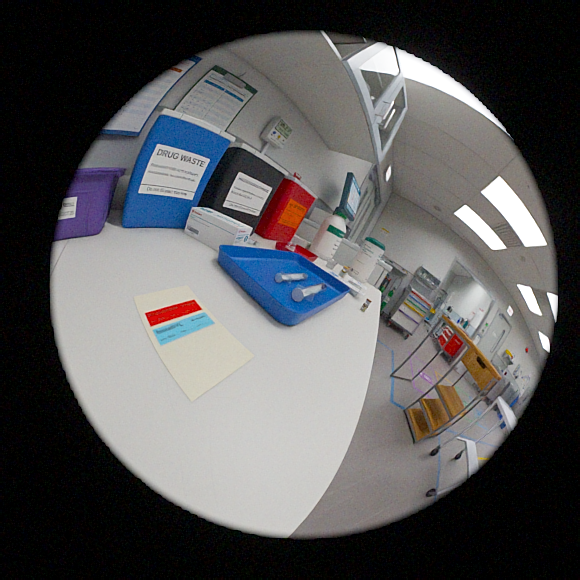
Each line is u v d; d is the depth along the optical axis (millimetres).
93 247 87
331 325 268
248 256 334
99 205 80
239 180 357
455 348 3017
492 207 941
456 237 2652
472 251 2462
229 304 192
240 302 207
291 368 152
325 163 892
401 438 839
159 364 82
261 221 584
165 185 207
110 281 92
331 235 731
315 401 127
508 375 1441
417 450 677
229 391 101
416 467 475
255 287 215
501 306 2008
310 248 793
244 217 457
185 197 268
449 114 368
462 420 1036
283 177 462
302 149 677
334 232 726
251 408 97
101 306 66
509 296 1809
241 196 398
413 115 742
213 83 140
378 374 1650
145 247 180
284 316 199
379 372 1693
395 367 1927
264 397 111
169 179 206
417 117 734
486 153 387
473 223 1710
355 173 1290
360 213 2335
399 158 1798
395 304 3574
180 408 66
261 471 52
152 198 199
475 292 3437
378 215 3326
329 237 735
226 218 317
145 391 56
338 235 736
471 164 739
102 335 53
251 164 348
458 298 4511
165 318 118
